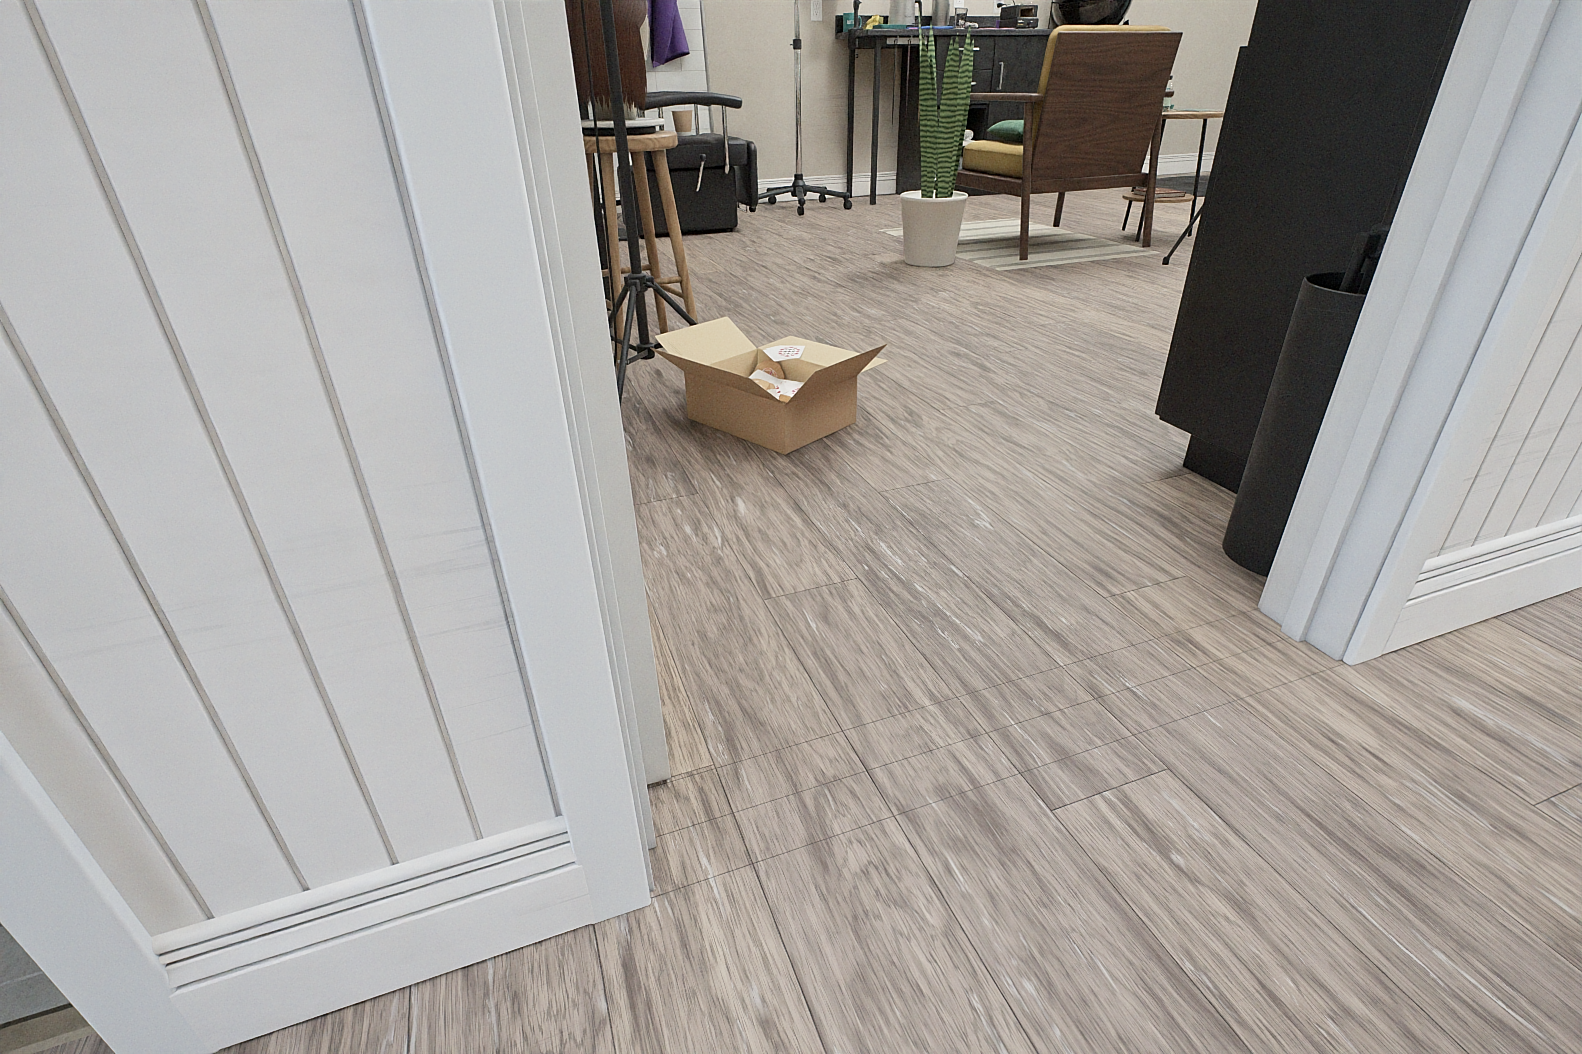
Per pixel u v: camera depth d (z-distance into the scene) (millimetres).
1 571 423
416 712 557
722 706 957
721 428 1708
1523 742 883
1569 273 797
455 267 420
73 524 425
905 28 4329
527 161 421
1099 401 1825
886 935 698
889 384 1953
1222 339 1347
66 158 355
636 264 1719
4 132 344
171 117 362
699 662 1031
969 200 4825
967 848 775
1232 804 816
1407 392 866
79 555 433
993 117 4722
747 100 4587
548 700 576
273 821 559
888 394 1891
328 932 606
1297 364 1057
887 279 2972
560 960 683
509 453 478
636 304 1765
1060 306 2580
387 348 439
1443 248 796
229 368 417
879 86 4422
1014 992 652
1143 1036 621
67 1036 634
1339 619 994
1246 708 938
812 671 1011
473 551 515
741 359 1839
